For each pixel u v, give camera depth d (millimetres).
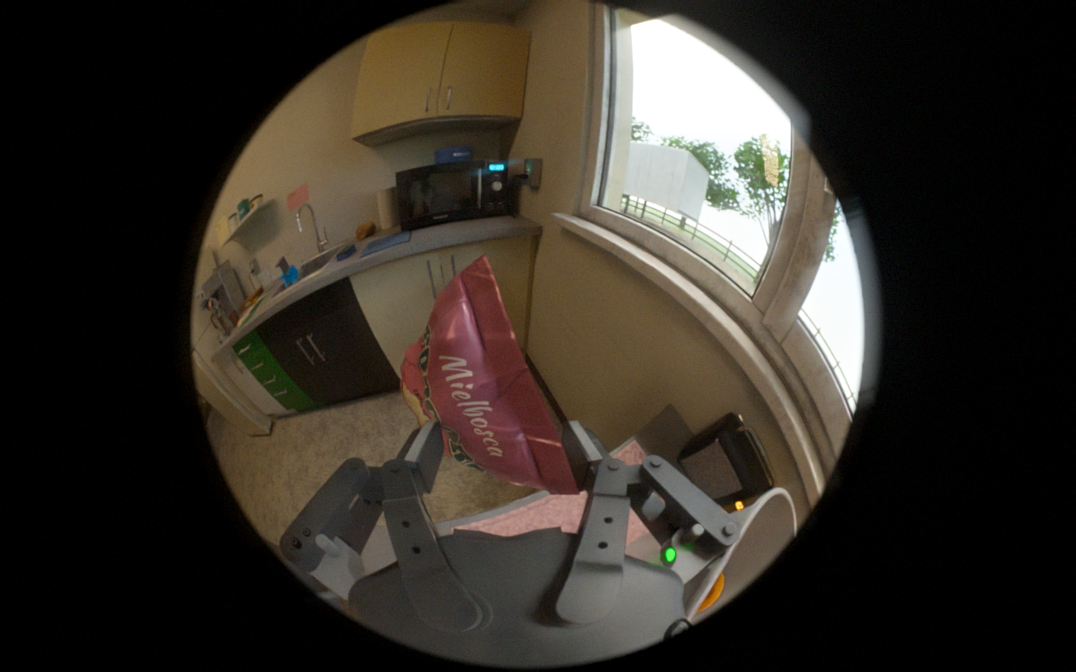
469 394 85
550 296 876
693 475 225
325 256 696
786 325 117
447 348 85
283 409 572
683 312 345
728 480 142
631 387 548
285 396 558
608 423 686
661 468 54
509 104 494
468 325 86
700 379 323
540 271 897
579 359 788
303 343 539
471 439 94
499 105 486
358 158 517
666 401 425
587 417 823
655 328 430
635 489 55
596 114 318
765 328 173
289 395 581
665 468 54
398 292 708
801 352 83
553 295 851
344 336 673
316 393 721
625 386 572
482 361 89
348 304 608
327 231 685
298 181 315
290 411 678
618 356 579
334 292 540
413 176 549
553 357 999
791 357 106
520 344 1264
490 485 805
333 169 455
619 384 597
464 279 94
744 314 219
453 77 283
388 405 1044
